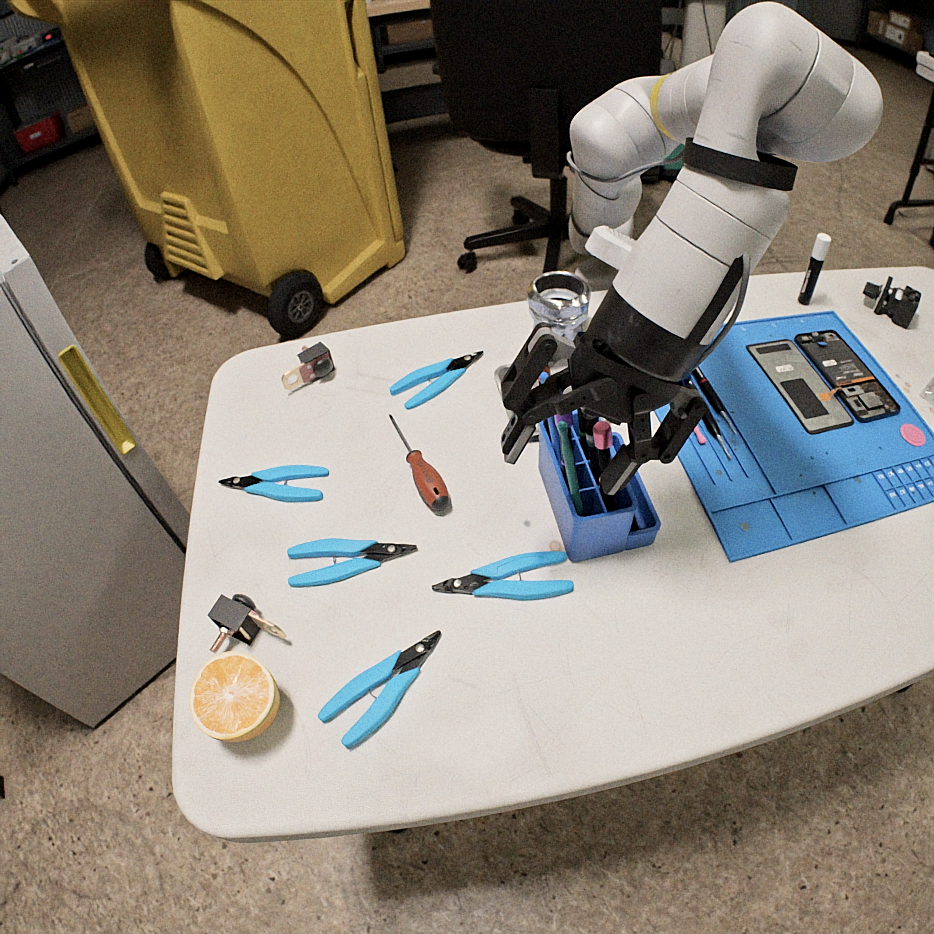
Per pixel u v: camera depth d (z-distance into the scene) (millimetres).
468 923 832
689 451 621
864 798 871
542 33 1135
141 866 893
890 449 600
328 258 1785
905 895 737
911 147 2759
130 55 1239
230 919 839
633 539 539
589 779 431
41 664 885
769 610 503
